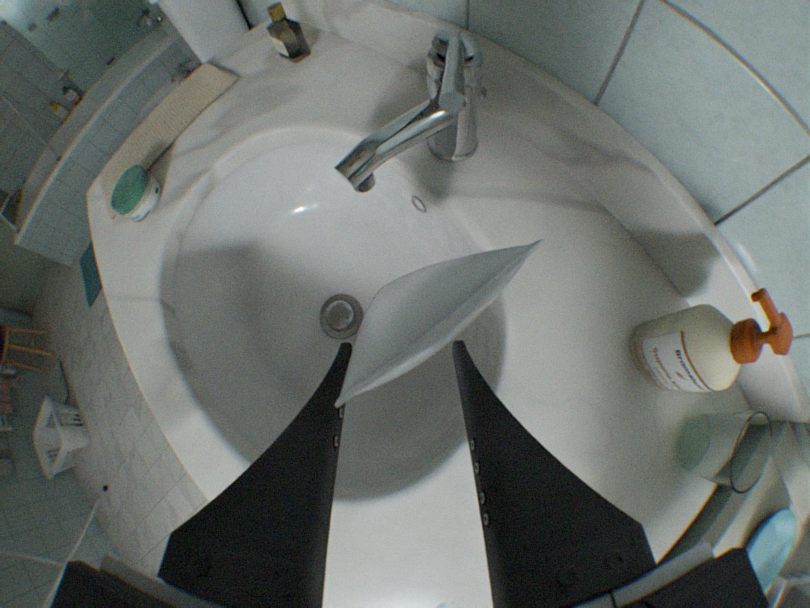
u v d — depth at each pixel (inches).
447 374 17.26
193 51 20.62
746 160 4.83
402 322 3.32
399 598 9.03
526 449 2.71
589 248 11.27
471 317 3.40
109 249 13.70
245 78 15.25
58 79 33.30
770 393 7.08
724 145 5.28
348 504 10.15
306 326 18.95
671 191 7.87
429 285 3.67
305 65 14.83
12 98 25.28
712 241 7.39
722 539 6.18
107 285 13.17
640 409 9.81
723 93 4.18
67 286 55.12
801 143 2.86
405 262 18.97
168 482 42.60
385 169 14.80
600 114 8.60
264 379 17.57
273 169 16.63
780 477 6.13
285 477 2.45
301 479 2.45
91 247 55.79
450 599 8.85
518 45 9.06
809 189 3.23
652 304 10.57
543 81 9.05
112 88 37.87
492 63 10.00
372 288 19.06
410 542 9.62
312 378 18.18
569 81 8.81
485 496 2.45
